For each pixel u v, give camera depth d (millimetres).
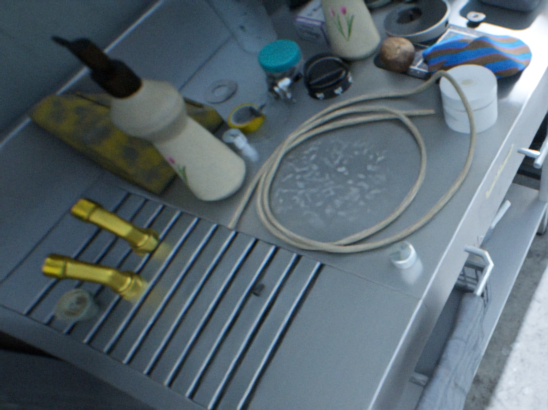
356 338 380
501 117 468
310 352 376
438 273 409
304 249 411
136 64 446
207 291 399
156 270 408
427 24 505
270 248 414
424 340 455
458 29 525
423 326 432
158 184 432
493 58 450
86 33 409
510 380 1232
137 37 437
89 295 380
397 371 397
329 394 363
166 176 437
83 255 416
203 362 374
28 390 457
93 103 380
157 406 359
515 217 1184
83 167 434
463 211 424
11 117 381
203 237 421
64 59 400
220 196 420
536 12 542
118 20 428
